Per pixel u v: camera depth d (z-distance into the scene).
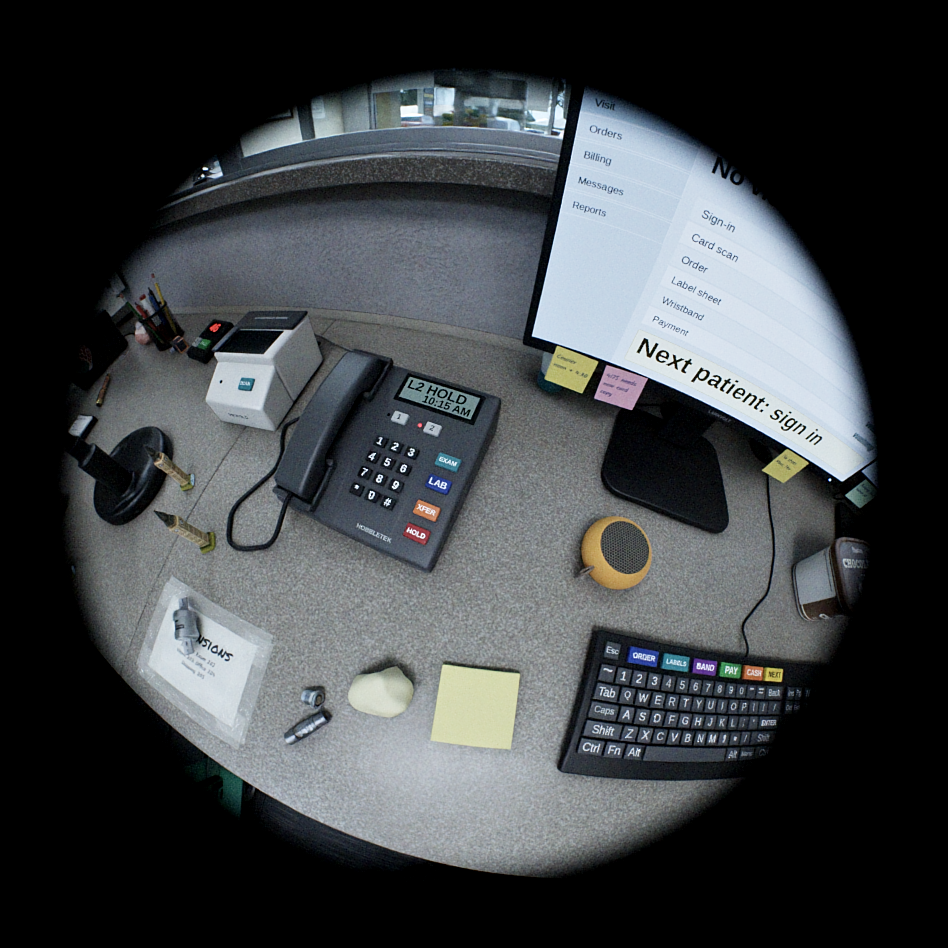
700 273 0.194
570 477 0.391
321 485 0.323
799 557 0.339
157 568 0.293
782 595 0.310
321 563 0.321
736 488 0.397
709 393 0.283
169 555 0.304
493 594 0.316
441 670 0.275
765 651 0.273
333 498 0.328
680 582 0.324
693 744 0.213
